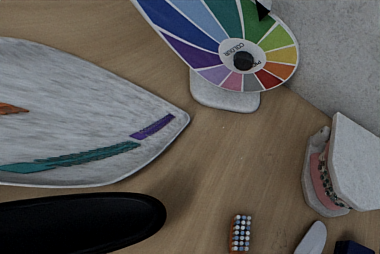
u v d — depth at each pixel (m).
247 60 0.325
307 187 0.487
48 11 0.346
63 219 0.214
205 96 0.389
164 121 0.344
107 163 0.302
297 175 0.502
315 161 0.492
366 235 0.593
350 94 0.551
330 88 0.544
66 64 0.325
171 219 0.318
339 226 0.540
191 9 0.274
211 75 0.357
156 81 0.363
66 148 0.297
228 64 0.342
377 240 0.616
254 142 0.455
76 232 0.213
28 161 0.288
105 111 0.320
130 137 0.320
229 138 0.421
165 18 0.286
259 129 0.471
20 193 0.282
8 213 0.209
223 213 0.377
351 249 0.473
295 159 0.511
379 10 0.359
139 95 0.342
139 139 0.321
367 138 0.484
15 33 0.326
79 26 0.351
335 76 0.510
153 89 0.357
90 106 0.317
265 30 0.294
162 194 0.319
